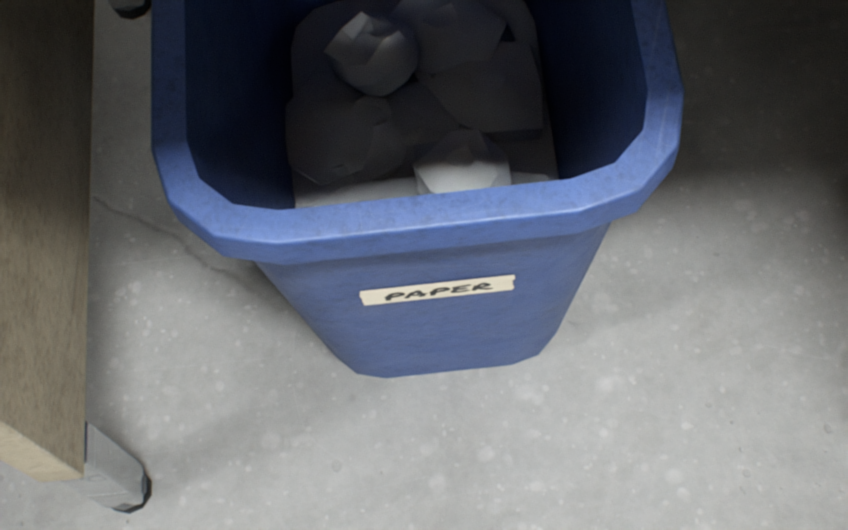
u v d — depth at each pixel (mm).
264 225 456
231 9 589
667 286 757
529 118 694
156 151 472
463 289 568
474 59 705
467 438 725
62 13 652
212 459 728
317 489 717
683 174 788
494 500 709
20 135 564
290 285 550
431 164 623
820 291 751
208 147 507
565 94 655
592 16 567
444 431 727
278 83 687
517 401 733
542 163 701
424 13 711
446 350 683
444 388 738
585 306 755
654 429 721
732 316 747
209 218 459
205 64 521
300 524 709
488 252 519
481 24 710
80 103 668
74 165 644
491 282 561
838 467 706
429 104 701
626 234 773
